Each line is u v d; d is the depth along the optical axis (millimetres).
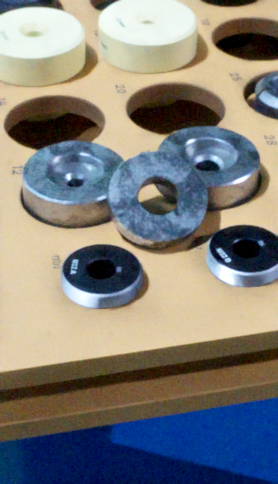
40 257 791
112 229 815
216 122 1016
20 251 795
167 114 1025
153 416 763
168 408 761
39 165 839
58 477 1543
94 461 1566
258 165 843
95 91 961
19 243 802
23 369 707
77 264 767
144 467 1558
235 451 1581
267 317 745
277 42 1131
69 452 1578
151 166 808
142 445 1589
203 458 1571
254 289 766
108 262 772
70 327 736
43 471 1551
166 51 973
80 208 807
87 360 715
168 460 1568
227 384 766
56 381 721
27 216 826
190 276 776
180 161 812
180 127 1009
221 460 1569
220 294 762
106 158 846
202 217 797
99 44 1009
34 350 719
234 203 838
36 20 993
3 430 740
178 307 752
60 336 729
